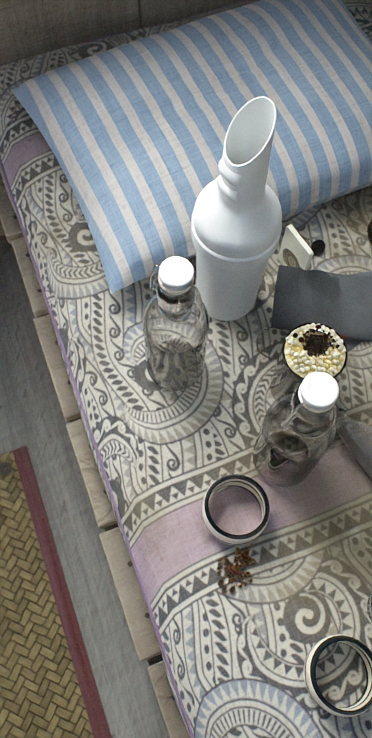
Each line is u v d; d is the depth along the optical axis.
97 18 1.142
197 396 0.855
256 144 0.667
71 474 1.356
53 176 0.983
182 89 0.907
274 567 0.775
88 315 0.901
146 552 0.792
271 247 0.743
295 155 0.884
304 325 0.776
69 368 0.897
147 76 0.917
